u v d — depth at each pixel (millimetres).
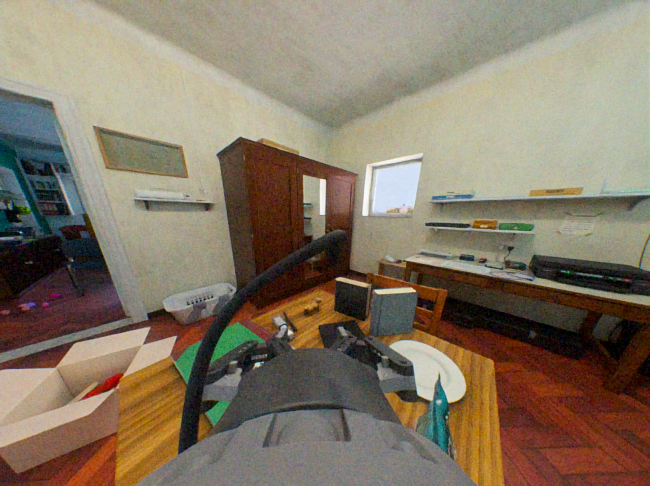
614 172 1148
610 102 1111
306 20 1126
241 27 1175
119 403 375
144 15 1112
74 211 4050
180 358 467
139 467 282
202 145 1580
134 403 375
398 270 2311
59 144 3339
